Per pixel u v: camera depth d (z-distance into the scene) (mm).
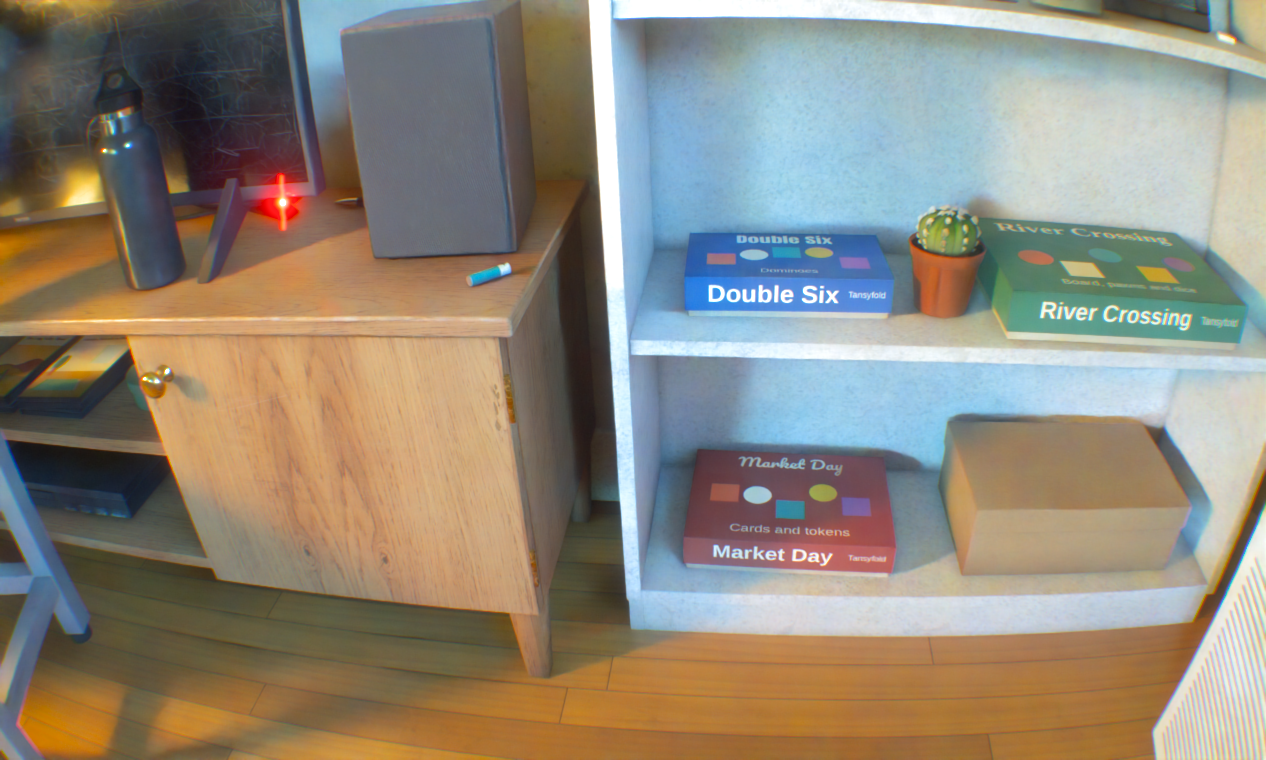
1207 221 952
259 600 1141
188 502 901
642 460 1011
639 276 943
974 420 1151
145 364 808
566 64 1010
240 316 749
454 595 911
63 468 1065
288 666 1032
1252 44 761
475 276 770
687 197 1045
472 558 878
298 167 853
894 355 841
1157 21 797
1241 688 615
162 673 1006
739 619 1054
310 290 790
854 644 1037
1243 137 834
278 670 1025
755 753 903
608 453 1276
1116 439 1052
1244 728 580
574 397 1074
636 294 920
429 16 738
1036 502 954
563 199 985
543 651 988
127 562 1206
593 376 1230
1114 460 1012
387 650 1061
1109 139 927
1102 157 940
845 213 1029
